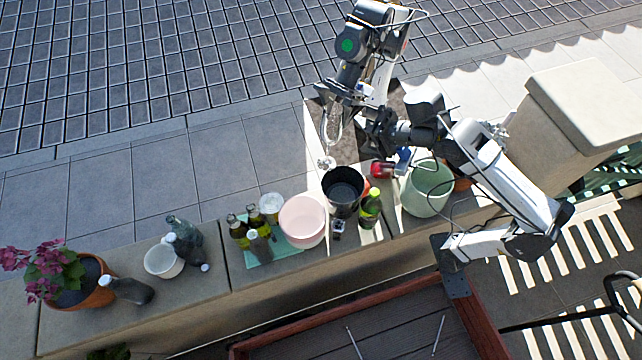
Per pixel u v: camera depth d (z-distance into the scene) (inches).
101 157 90.55
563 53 111.41
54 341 35.61
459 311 56.96
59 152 91.30
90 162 89.74
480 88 103.59
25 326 36.34
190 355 67.17
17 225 80.84
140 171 88.41
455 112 98.79
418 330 56.53
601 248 78.41
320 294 63.04
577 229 80.71
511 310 71.56
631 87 103.79
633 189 81.87
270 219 40.10
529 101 40.89
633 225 81.28
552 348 68.04
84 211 82.68
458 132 23.55
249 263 39.69
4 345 35.45
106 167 88.98
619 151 49.76
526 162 44.21
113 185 86.30
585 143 35.38
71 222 81.24
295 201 39.53
